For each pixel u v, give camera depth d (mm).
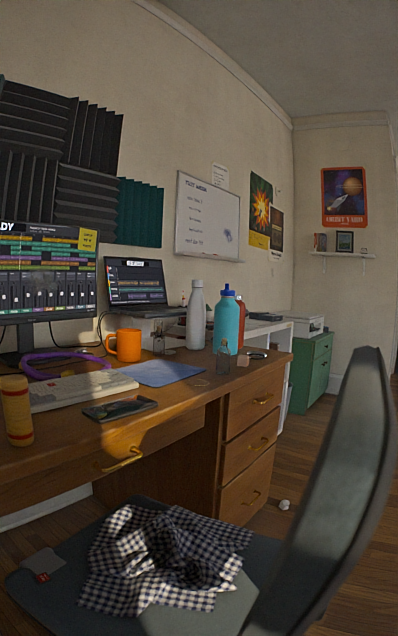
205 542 562
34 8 810
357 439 177
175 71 1560
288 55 1860
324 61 1844
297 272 3123
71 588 424
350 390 256
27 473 422
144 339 1404
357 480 157
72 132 1103
